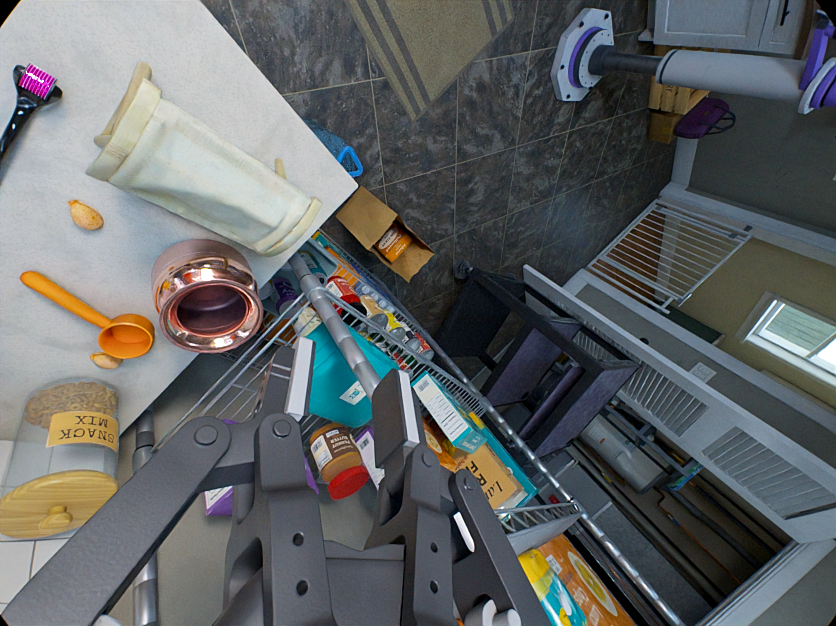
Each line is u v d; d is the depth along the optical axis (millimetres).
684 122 2260
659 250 3883
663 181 2979
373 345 616
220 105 400
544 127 1890
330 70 1206
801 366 3662
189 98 383
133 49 342
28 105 321
